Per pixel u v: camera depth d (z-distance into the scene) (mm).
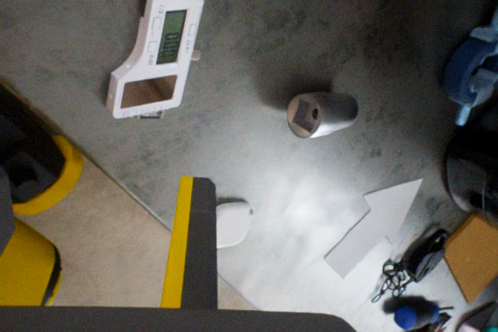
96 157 253
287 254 424
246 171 331
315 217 419
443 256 627
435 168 508
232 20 258
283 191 370
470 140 482
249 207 344
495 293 967
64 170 1038
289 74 305
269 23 274
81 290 1511
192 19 232
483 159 467
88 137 244
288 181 367
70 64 219
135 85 233
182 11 229
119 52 230
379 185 456
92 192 1334
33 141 951
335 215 438
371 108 380
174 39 234
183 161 291
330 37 309
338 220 446
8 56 203
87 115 237
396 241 552
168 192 298
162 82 241
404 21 345
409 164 469
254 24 268
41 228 1301
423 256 590
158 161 280
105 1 213
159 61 236
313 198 401
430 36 374
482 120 488
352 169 412
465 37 404
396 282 622
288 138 339
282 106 317
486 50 388
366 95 366
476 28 401
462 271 738
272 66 293
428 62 392
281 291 454
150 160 276
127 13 222
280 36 284
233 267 385
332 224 443
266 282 428
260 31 273
